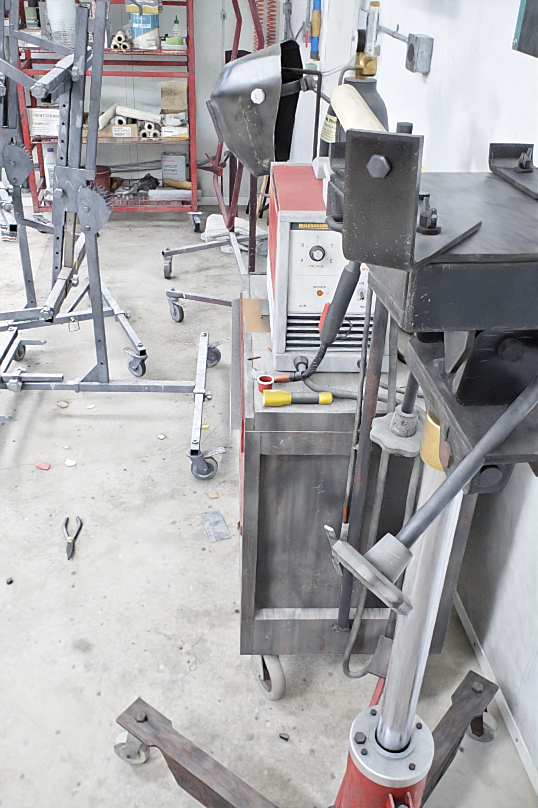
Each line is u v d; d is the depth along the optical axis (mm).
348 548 636
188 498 2722
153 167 5344
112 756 1872
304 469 1669
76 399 3256
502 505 1971
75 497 2704
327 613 1893
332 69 3131
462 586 2273
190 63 4536
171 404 3249
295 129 4879
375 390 1492
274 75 1875
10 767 1838
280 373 1704
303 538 1778
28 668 2082
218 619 2252
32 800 1771
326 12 3104
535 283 582
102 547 2494
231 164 4281
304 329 1661
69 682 2048
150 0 4514
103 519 2610
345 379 1691
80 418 3133
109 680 2058
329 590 1872
